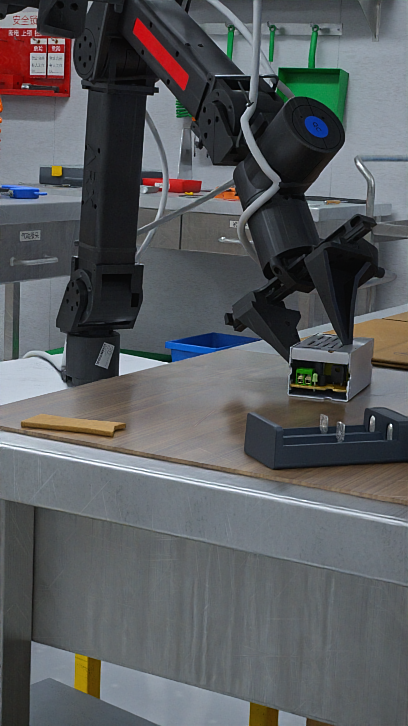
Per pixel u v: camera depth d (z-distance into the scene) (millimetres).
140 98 1430
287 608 884
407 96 4359
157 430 951
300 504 796
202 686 928
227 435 945
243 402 1062
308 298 3994
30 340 5253
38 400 1035
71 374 1503
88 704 1621
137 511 855
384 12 4362
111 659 962
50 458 885
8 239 2713
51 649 2606
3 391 1456
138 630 947
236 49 4645
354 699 868
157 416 996
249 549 818
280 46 4561
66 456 880
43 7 878
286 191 1175
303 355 1087
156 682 2473
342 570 788
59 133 5060
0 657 964
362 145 4458
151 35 1325
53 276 2864
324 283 1113
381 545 773
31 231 2774
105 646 964
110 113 1415
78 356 1494
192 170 4793
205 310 4840
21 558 970
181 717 2331
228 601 907
